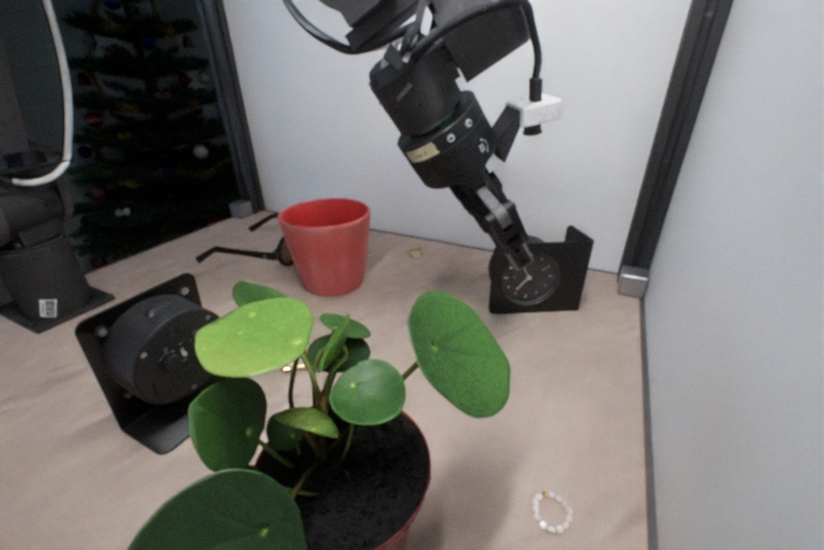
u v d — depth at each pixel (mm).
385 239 620
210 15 587
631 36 398
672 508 210
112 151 2186
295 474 192
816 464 108
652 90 409
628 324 407
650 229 441
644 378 337
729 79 291
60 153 413
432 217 598
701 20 349
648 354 359
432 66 273
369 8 251
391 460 198
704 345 217
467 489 252
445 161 306
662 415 269
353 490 185
